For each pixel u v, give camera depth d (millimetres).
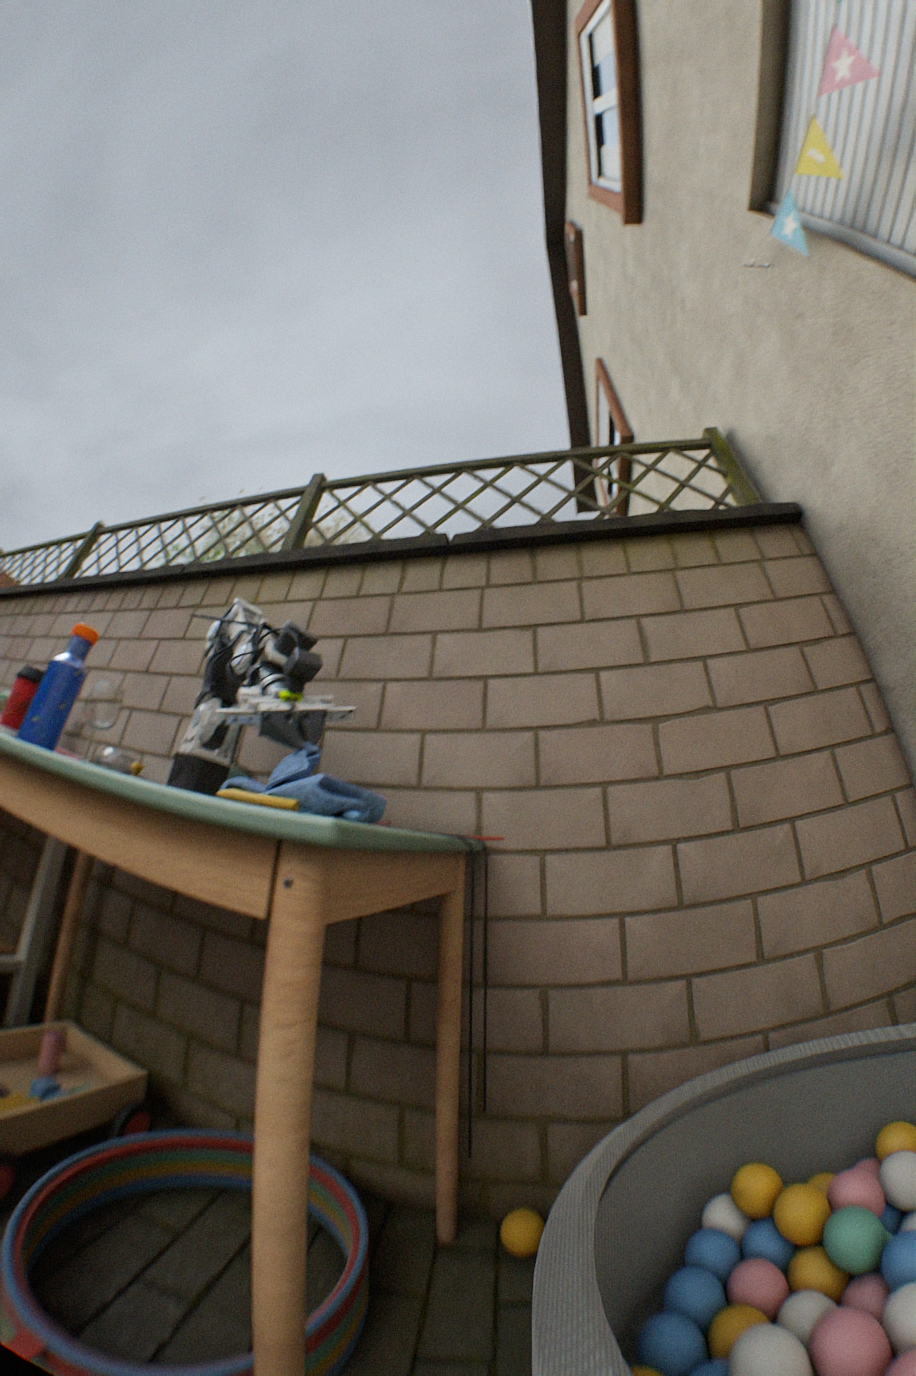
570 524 1125
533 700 875
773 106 715
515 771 784
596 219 3124
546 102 3166
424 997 521
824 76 445
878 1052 278
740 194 972
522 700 879
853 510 814
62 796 297
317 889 250
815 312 814
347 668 985
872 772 631
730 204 1048
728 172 990
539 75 2826
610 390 3734
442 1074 388
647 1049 424
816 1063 309
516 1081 413
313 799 358
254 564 1216
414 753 832
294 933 221
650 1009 467
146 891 640
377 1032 479
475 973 546
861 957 430
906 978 378
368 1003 515
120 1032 418
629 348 2891
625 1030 451
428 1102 393
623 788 730
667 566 1040
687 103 1057
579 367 6118
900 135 430
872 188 556
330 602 1126
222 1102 361
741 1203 161
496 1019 489
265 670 589
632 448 1513
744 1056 380
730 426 1454
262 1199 88
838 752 676
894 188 502
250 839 274
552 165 4109
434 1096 401
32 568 1784
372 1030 481
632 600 995
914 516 619
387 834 322
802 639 848
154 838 273
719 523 1075
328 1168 267
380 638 1029
